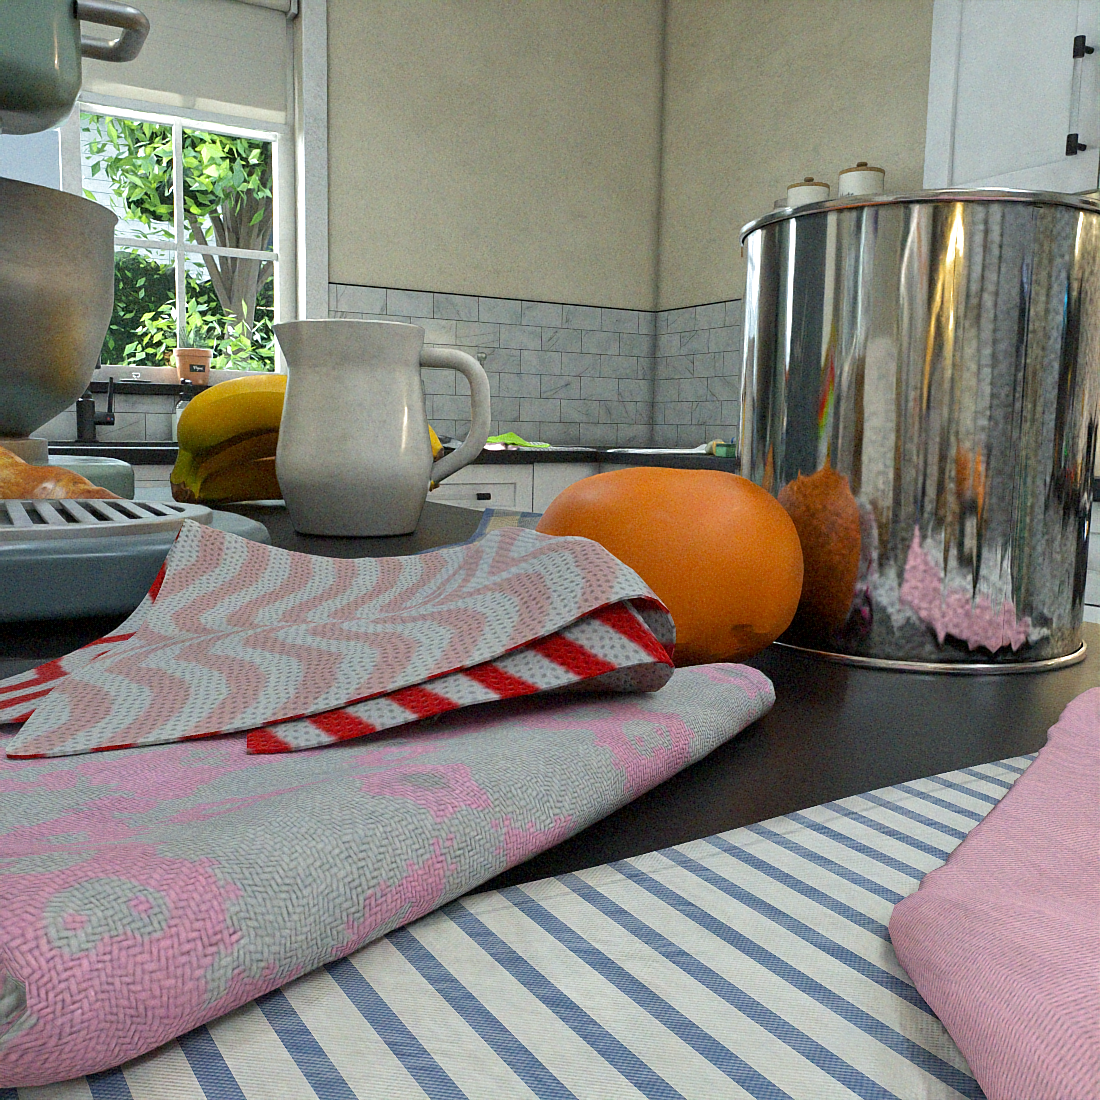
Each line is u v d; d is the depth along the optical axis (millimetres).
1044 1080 77
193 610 270
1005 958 93
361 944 108
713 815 159
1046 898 123
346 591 293
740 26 3121
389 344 525
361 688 168
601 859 142
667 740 164
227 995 93
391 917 110
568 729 157
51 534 285
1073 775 169
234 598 280
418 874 113
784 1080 93
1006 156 1966
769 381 278
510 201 3237
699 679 195
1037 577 258
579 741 151
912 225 247
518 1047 96
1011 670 256
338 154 2951
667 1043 97
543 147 3274
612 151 3402
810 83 2875
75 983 81
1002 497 252
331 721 163
